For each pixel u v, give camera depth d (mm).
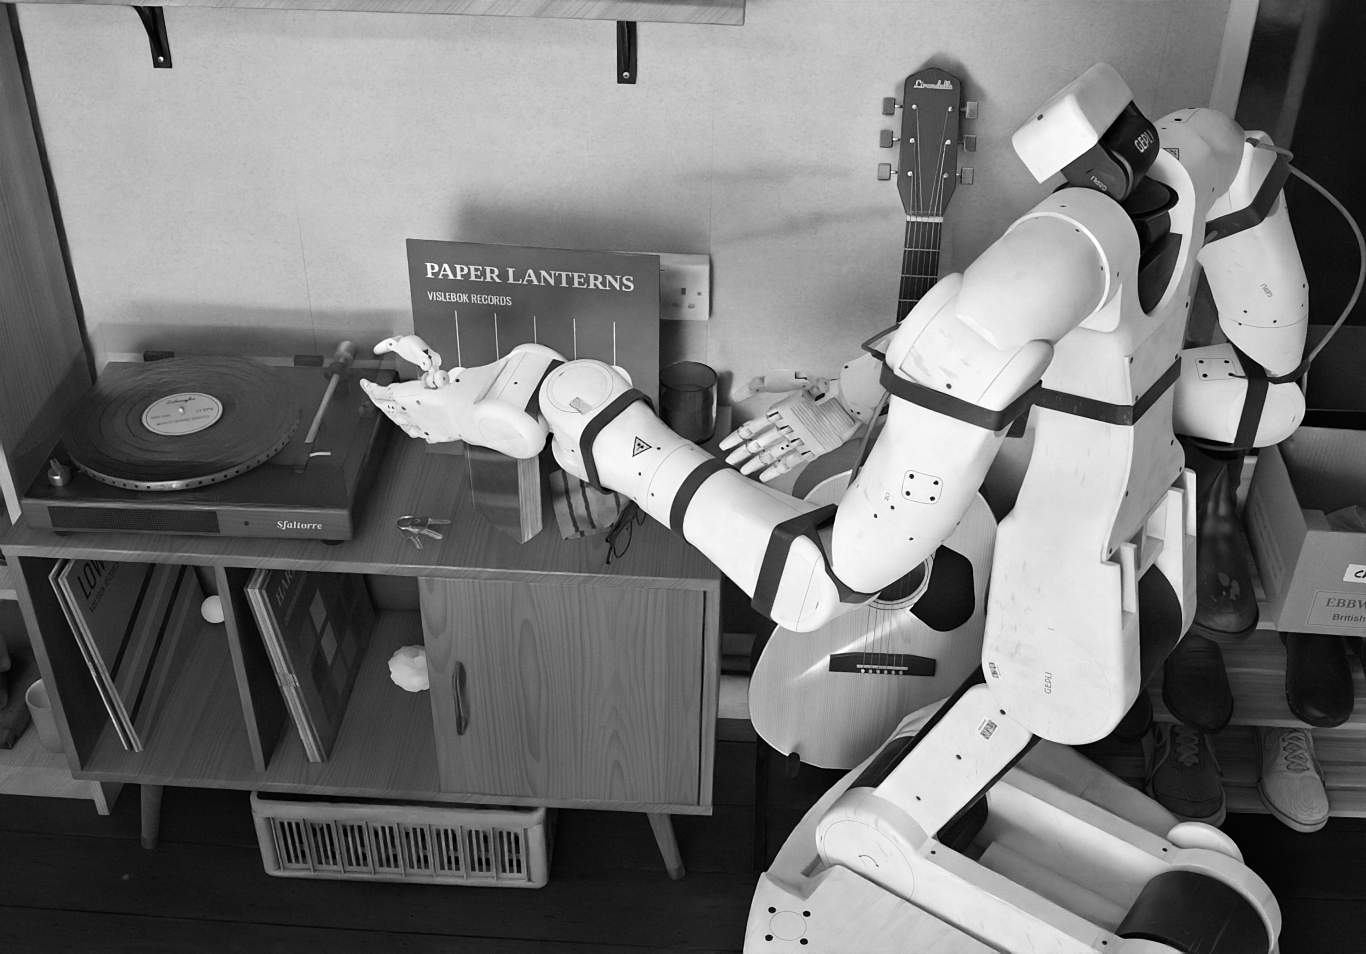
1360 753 2419
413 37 1960
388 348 1647
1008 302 1199
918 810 1802
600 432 1480
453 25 1949
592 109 2007
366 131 2037
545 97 2000
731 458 1828
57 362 2130
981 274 1217
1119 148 1303
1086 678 1513
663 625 1957
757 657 2260
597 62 1970
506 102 2006
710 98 1992
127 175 2086
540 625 1965
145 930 2208
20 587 1965
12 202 1973
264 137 2047
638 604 1939
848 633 2206
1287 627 2092
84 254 2158
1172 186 1395
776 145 2026
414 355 1620
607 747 2085
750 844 2377
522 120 2020
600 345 1975
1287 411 1646
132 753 2191
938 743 1729
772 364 2219
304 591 2146
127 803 2403
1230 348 1679
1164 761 2311
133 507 1888
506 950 2204
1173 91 1960
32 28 1969
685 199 2076
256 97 2014
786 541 1358
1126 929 1717
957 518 1296
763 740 2534
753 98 1990
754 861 2330
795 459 1809
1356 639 2315
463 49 1967
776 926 1783
